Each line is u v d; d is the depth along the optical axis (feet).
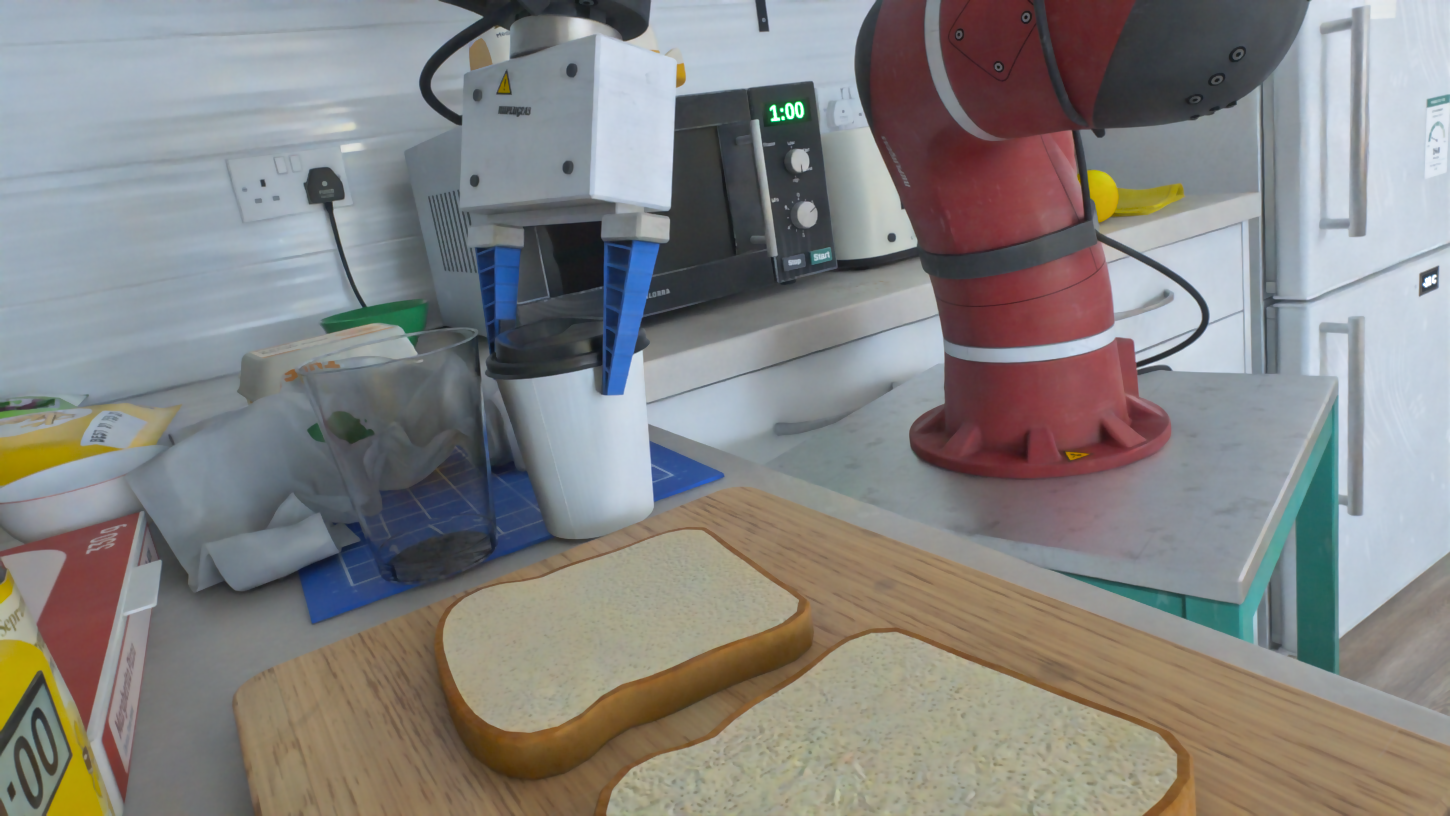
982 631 0.909
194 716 1.091
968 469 2.233
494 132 1.402
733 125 3.437
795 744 0.716
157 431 2.472
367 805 0.791
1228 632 1.605
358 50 4.029
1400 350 5.264
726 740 0.735
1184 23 1.459
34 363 3.533
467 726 0.823
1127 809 0.597
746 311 3.365
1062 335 2.169
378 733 0.899
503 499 1.673
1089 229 2.124
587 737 0.802
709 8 4.959
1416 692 5.046
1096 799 0.609
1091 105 1.657
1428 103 5.070
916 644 0.829
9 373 3.495
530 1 1.221
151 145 3.654
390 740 0.884
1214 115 4.776
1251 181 4.701
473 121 1.444
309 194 3.895
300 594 1.407
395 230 4.205
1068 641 0.868
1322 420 2.291
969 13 1.727
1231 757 0.686
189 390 3.648
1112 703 0.768
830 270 4.108
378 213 4.155
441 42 4.217
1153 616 0.978
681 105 3.307
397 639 1.093
